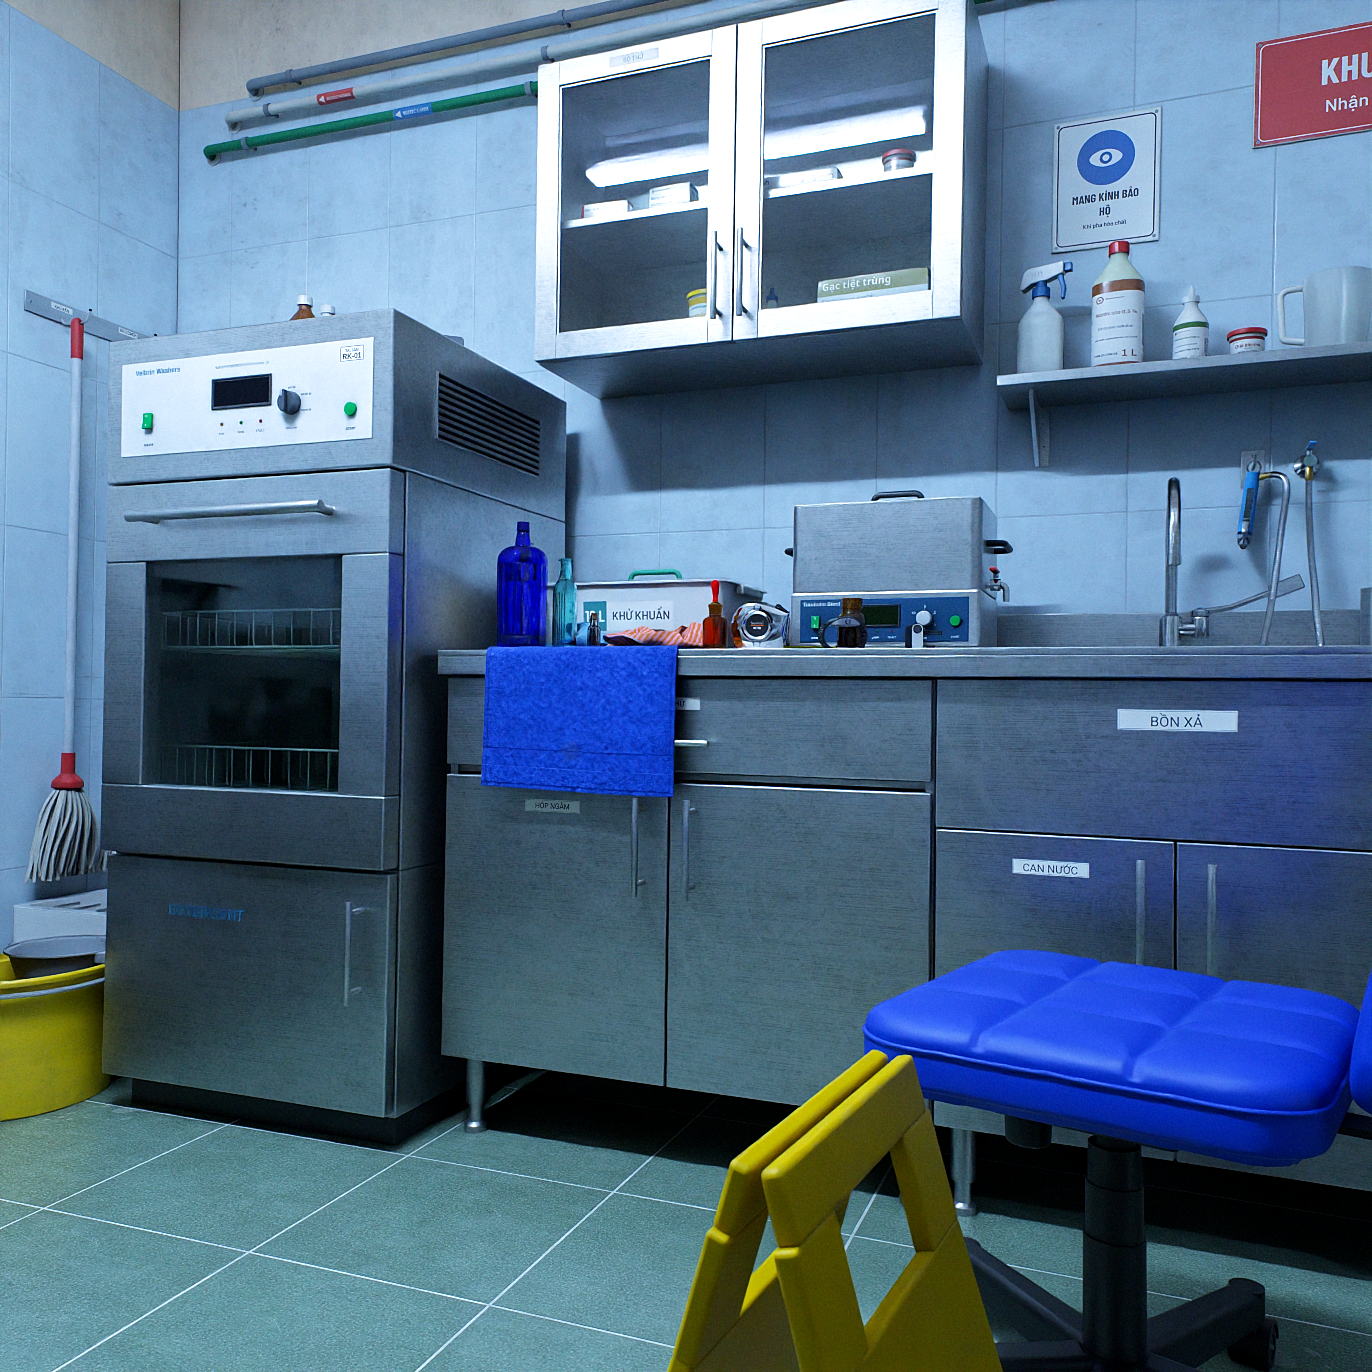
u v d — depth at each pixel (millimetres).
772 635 2080
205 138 3249
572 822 2118
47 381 2897
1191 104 2344
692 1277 1690
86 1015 2387
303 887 2183
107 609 2342
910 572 2101
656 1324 1562
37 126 2874
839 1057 1933
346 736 2131
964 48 2189
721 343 2365
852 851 1932
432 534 2229
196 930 2272
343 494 2143
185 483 2277
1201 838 1744
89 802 2926
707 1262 540
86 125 3003
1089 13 2417
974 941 1859
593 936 2099
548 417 2656
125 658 2323
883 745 1916
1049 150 2439
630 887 2030
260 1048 2211
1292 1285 1708
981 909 1856
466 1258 1738
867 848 1923
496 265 2911
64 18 2948
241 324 3195
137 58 3154
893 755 1910
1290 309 2273
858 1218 1892
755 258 2329
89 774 3017
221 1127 2260
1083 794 1804
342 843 2130
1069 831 1810
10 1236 1804
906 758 1902
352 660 2129
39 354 2876
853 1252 1775
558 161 2494
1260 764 1717
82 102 2993
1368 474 2220
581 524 2813
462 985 2194
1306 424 2259
